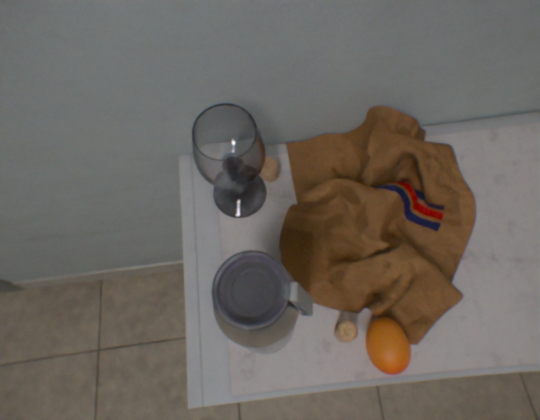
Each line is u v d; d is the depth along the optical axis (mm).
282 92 464
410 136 523
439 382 1035
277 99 475
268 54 407
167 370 1053
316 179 532
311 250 503
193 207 532
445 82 486
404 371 462
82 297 1117
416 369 463
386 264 459
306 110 502
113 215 741
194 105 468
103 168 579
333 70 440
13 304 1115
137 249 944
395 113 513
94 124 482
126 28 360
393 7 373
